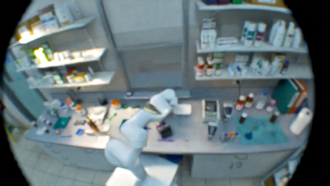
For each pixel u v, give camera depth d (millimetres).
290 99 998
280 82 1129
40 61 1132
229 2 743
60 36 1128
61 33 1108
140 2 908
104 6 941
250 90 1310
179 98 1451
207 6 720
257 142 983
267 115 1144
